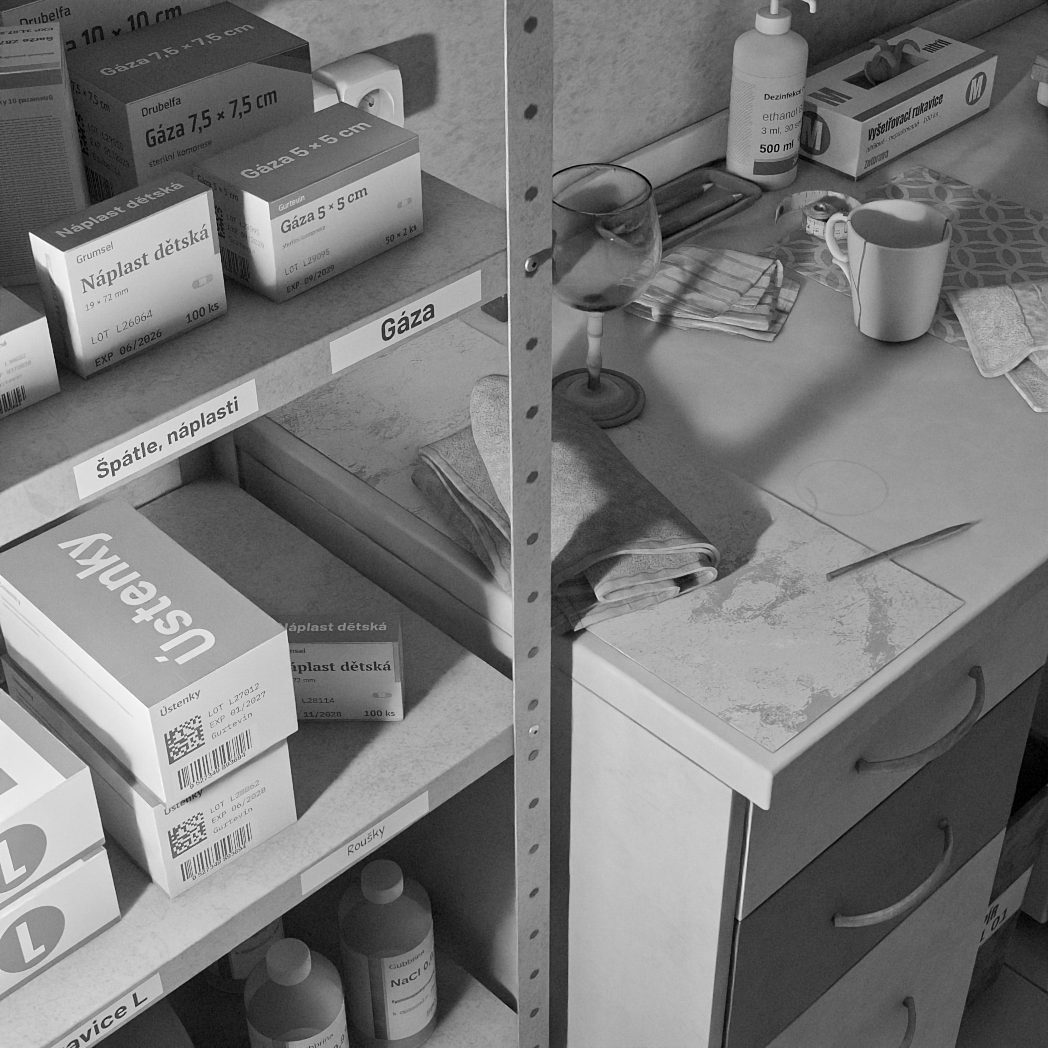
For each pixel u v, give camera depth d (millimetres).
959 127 1910
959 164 1843
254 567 1397
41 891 1058
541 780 1315
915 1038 1739
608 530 1279
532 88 976
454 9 1509
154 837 1104
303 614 1239
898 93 1825
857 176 1810
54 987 1083
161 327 940
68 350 918
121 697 1055
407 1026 1480
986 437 1461
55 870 1065
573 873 1413
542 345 1084
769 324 1593
